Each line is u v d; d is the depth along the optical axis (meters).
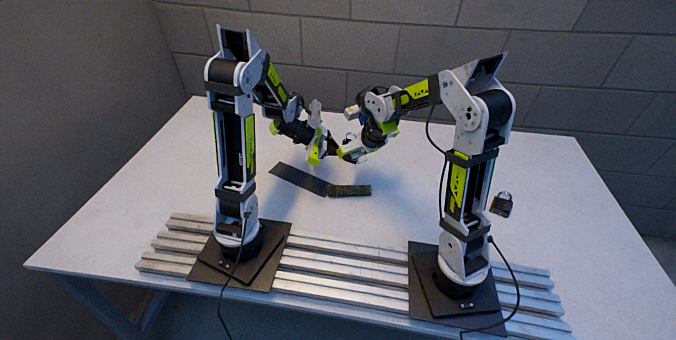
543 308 0.678
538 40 1.209
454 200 0.563
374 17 1.229
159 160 1.039
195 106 1.276
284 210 0.900
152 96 1.369
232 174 0.670
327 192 0.951
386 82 1.397
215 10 1.303
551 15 1.152
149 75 1.339
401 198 0.945
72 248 0.801
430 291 0.672
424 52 1.290
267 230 0.774
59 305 1.074
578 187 0.998
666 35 1.154
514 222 0.891
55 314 1.065
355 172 1.022
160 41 1.386
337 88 1.451
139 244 0.811
